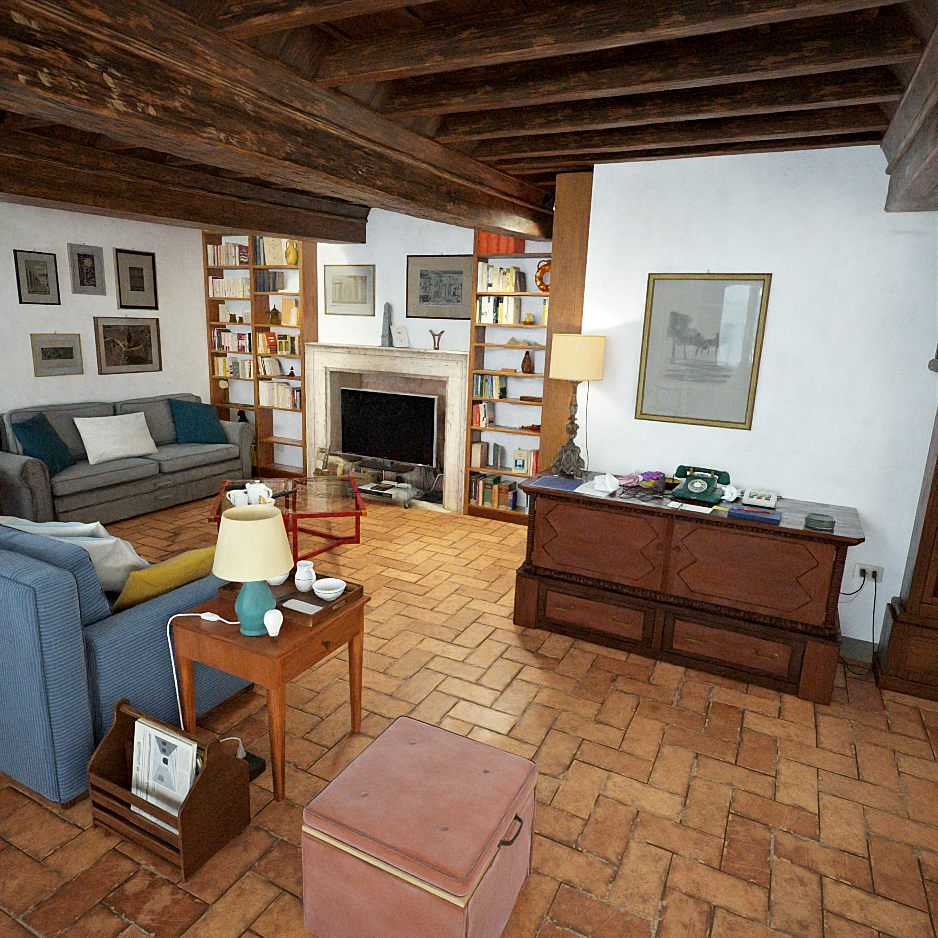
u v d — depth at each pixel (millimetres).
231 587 2393
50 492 4370
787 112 2645
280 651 2002
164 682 2273
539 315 4977
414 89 2496
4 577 1895
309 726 2543
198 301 6204
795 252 3024
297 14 1707
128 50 1665
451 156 3129
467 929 1445
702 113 2432
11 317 4756
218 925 1705
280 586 2461
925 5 1635
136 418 5249
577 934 1718
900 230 2829
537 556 3352
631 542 3106
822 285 2999
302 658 2136
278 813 2095
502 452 5334
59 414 4808
